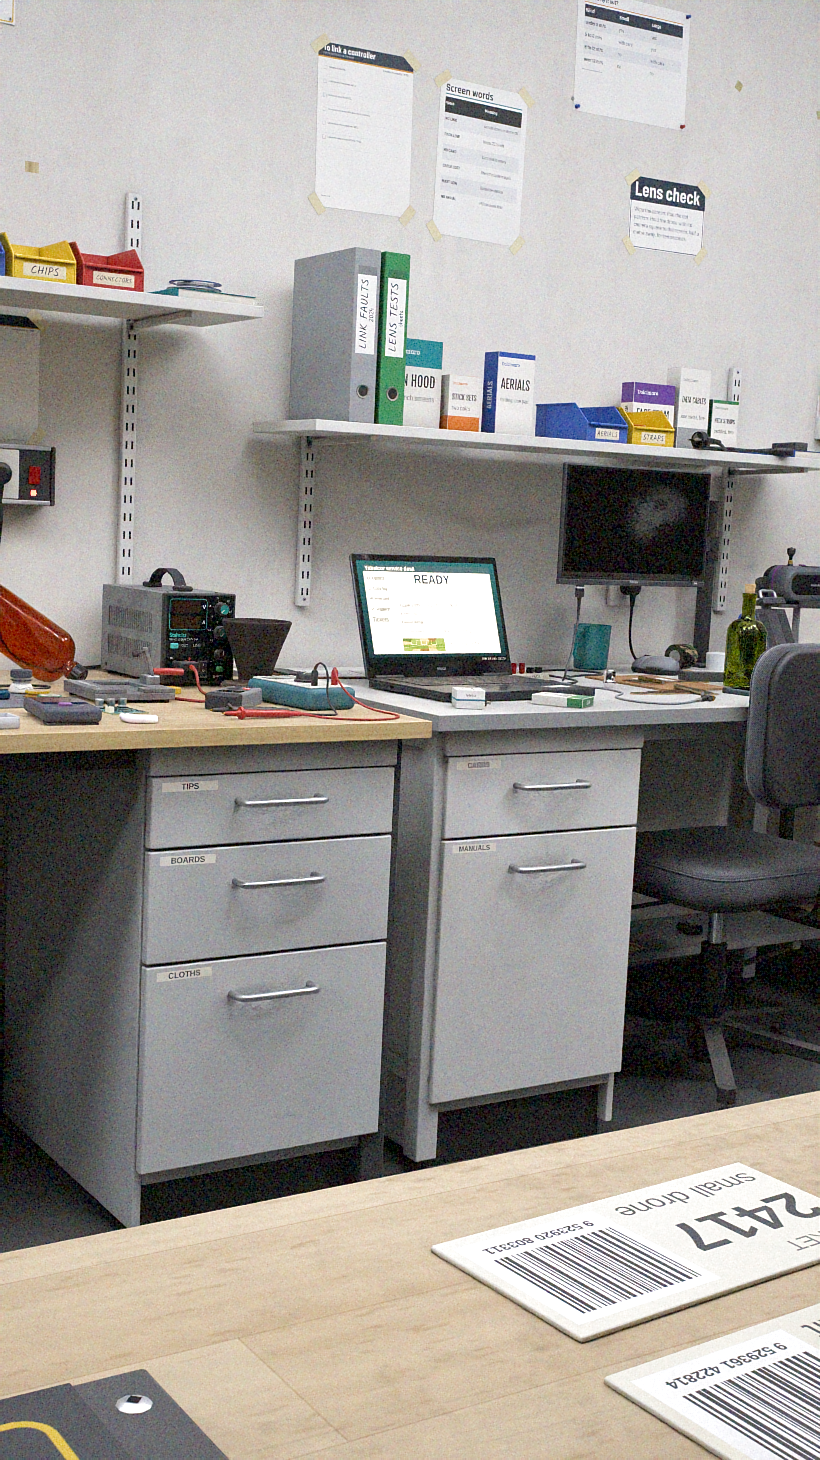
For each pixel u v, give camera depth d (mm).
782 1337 346
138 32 2984
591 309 3586
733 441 3732
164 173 3043
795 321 3900
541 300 3515
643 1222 400
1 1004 3015
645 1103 3175
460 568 3147
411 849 2770
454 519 3470
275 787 2449
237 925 2444
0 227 2899
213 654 2877
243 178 3126
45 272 2695
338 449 3305
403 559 3075
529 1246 384
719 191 3731
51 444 2996
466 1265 373
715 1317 357
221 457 3174
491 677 3081
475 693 2721
